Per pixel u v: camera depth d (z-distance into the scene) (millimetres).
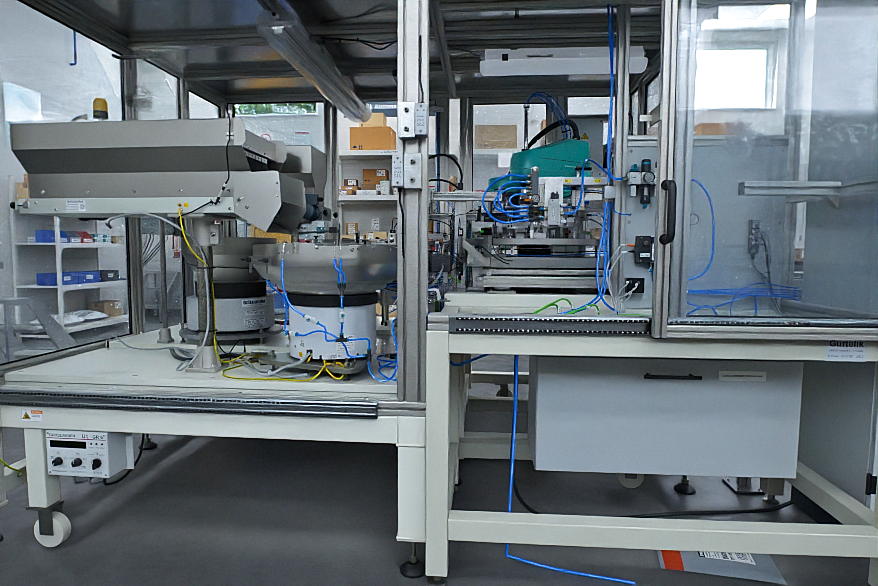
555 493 2078
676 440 1676
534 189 2017
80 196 1717
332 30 2263
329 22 2185
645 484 2158
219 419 1547
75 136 1640
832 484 1686
